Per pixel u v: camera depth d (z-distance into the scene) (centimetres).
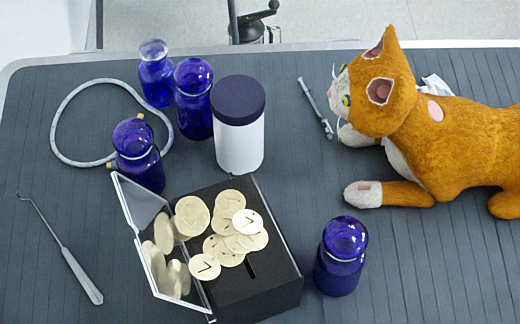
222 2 235.8
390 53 81.0
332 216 95.3
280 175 99.0
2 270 90.6
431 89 104.9
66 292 89.0
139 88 108.1
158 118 104.8
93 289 88.6
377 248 92.6
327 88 107.9
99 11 187.1
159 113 104.4
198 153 101.2
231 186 86.4
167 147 101.0
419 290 89.0
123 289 89.3
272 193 97.5
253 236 82.1
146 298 88.7
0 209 95.8
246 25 205.2
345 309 87.8
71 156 101.0
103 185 98.2
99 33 194.2
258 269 80.2
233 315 81.2
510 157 89.4
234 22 190.6
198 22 230.4
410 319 86.8
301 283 81.5
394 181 95.2
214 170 99.6
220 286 79.0
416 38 226.6
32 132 103.5
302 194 97.4
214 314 78.5
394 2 236.2
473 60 111.5
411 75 82.7
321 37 226.5
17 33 140.4
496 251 92.1
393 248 92.6
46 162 100.3
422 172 88.7
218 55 111.8
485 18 232.6
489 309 87.3
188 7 234.5
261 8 234.1
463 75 109.7
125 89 108.0
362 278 90.2
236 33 194.3
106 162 100.4
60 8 178.9
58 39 176.5
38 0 157.0
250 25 206.3
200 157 100.9
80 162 100.4
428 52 112.4
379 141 100.1
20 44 142.6
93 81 108.0
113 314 87.4
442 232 93.9
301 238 93.5
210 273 78.6
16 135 103.2
